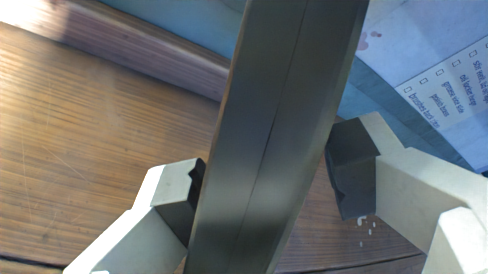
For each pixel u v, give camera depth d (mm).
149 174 70
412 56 281
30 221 155
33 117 184
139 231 55
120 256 51
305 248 303
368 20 236
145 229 57
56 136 191
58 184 178
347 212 58
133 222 55
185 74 273
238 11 228
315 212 341
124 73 255
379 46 269
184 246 67
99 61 243
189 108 288
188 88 293
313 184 363
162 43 236
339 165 51
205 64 262
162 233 61
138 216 57
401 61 289
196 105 296
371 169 51
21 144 171
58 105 202
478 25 233
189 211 60
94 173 200
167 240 62
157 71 267
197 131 282
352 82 316
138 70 264
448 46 264
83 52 235
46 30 207
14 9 182
